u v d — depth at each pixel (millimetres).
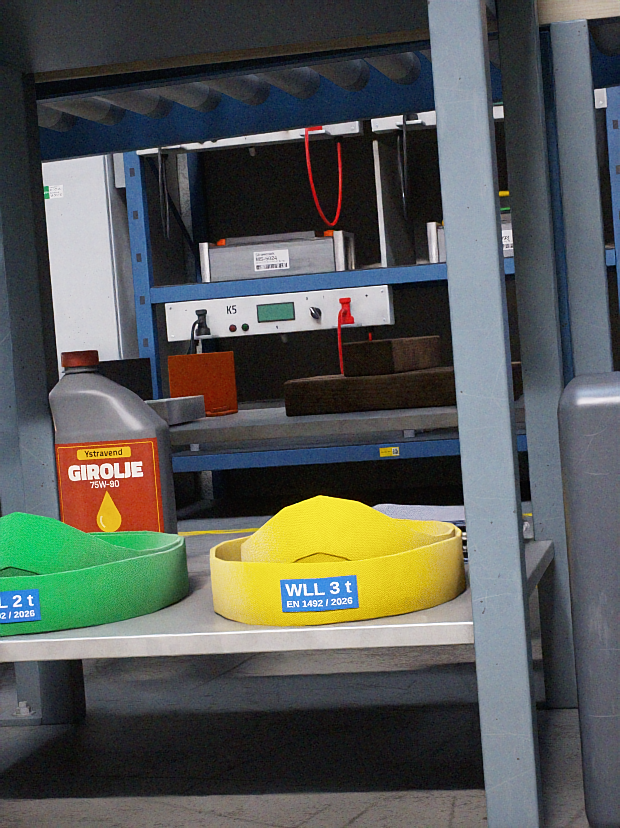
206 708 2036
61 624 1506
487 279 1360
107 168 4244
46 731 1976
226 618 1509
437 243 4235
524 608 1372
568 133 1908
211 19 1742
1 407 2059
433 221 4667
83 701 2031
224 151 4773
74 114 2565
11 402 2056
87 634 1480
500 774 1378
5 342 2053
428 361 2535
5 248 1989
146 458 1873
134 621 1532
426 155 4661
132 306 4360
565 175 1911
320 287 4149
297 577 1436
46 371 1988
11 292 1990
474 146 1356
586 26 1898
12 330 1992
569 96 1906
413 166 4670
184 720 1979
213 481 4800
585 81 1901
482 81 1352
